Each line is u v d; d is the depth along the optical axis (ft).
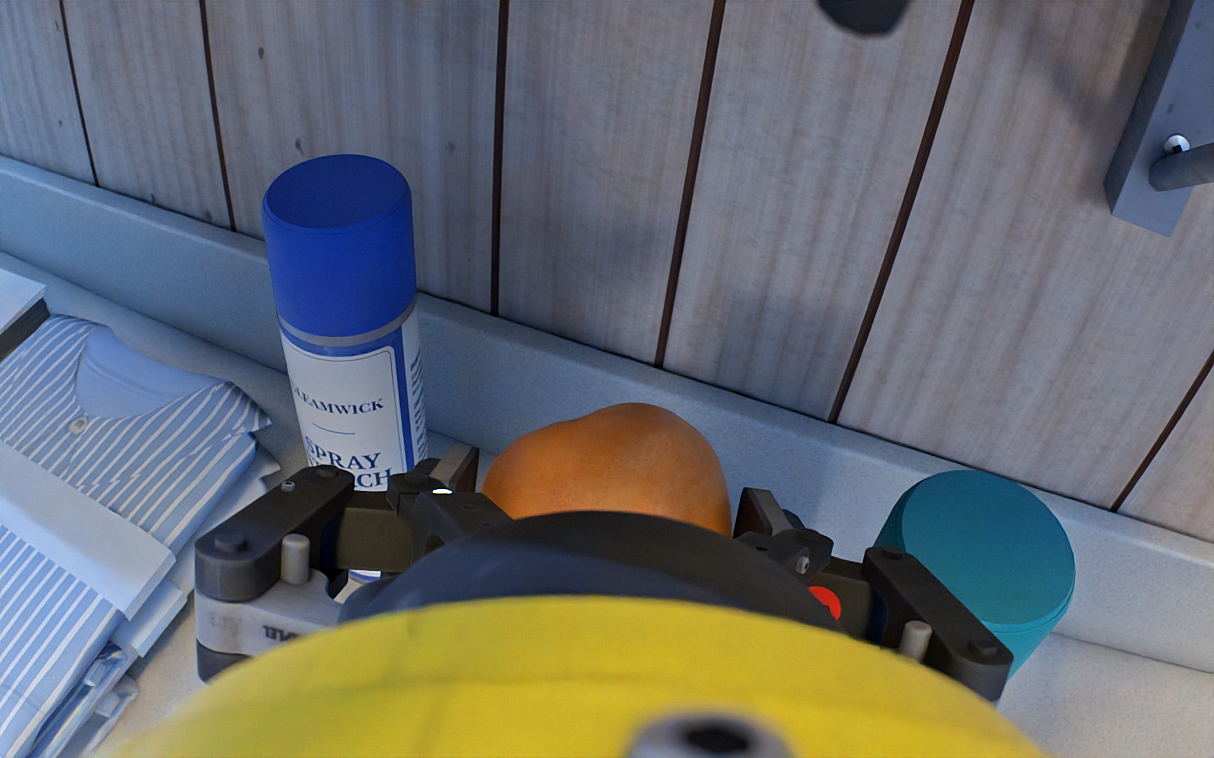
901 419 1.528
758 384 1.592
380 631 0.169
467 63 1.383
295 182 1.135
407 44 1.396
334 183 1.141
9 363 1.547
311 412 1.280
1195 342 1.219
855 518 1.604
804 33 1.172
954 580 0.760
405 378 1.293
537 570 0.278
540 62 1.340
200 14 1.491
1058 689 1.522
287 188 1.122
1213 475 1.348
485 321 1.665
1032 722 1.465
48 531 1.267
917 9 1.092
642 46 1.268
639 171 1.405
